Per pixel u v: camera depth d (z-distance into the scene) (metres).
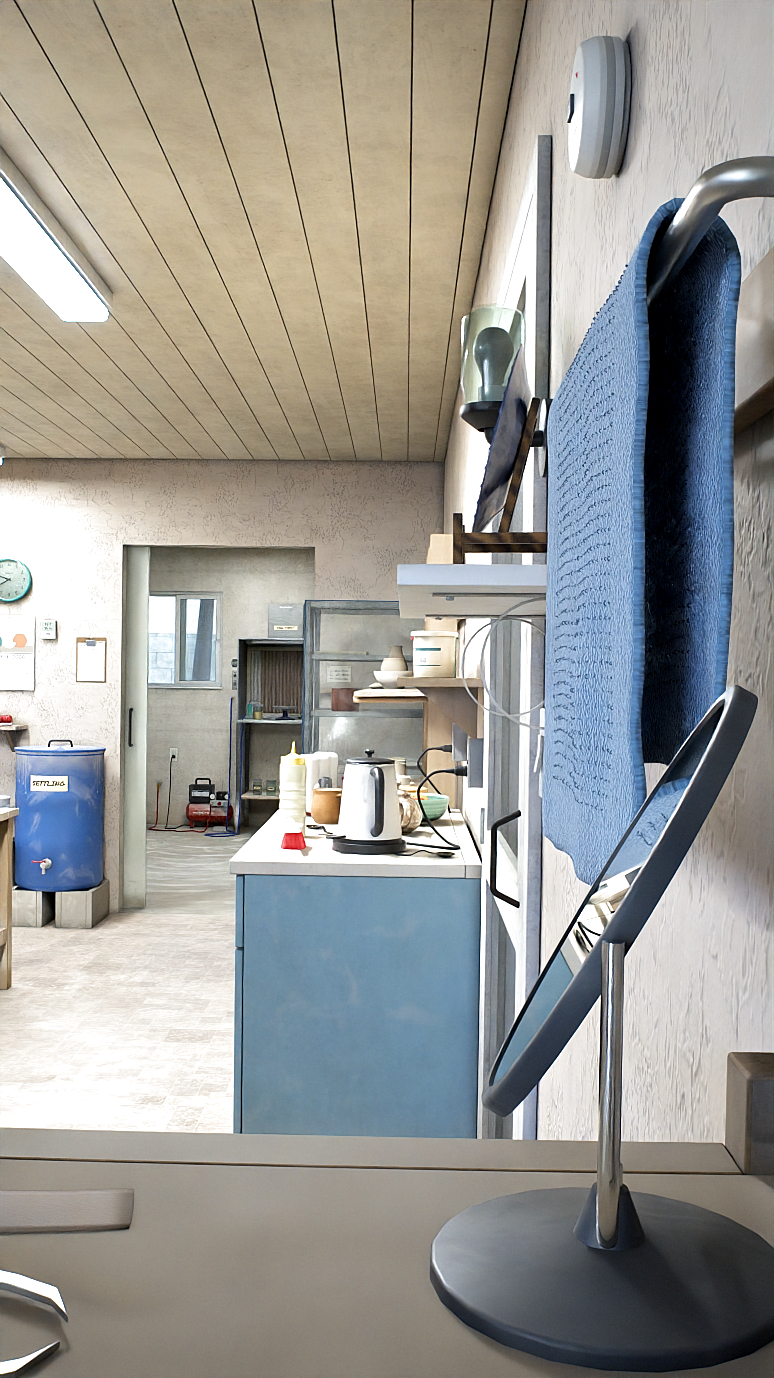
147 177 2.974
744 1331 0.369
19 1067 4.180
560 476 0.747
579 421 0.678
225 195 3.083
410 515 6.880
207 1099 3.898
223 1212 0.463
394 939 2.848
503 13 2.209
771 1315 0.378
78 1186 0.484
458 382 5.359
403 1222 0.457
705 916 0.814
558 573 0.756
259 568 11.022
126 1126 3.651
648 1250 0.407
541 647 1.777
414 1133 2.852
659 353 0.649
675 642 0.602
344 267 3.620
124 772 7.044
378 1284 0.409
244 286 3.810
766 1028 0.673
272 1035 2.855
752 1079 0.506
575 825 0.644
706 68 0.837
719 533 0.519
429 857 2.944
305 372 4.887
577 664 0.626
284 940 2.853
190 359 4.706
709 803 0.346
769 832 0.674
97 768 6.609
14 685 6.918
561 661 0.734
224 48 2.349
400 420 5.778
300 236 3.367
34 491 6.918
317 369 4.836
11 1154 0.515
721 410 0.516
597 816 0.595
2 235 3.102
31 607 6.925
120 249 3.486
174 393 5.281
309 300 3.945
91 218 3.248
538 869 1.780
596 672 0.602
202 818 10.838
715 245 0.521
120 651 6.919
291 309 4.045
